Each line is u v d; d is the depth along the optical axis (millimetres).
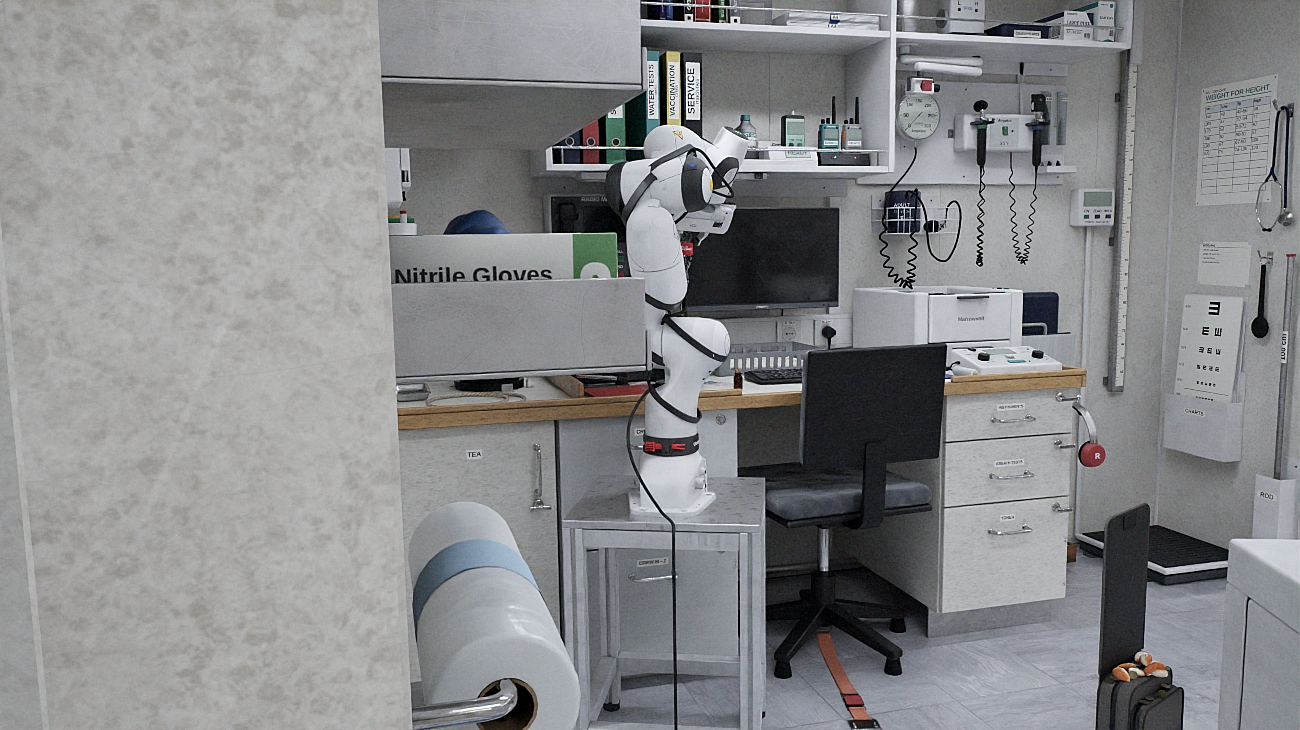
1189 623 2834
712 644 2508
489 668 512
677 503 1968
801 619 2643
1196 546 3336
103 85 319
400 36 450
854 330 3159
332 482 353
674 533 1880
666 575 2452
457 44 458
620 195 1939
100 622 338
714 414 2437
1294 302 3078
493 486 2307
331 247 344
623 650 2443
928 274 3307
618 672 2347
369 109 342
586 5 472
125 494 335
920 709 2338
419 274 499
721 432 2448
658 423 2033
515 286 478
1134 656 2038
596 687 2172
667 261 1913
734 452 2464
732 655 2527
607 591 2320
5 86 312
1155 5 3429
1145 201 3511
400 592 365
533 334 483
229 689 352
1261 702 547
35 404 325
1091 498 3595
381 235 349
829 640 2706
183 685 347
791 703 2379
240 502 346
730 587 2503
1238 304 3247
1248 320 3244
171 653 345
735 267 2931
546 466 2336
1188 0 3417
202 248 333
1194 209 3435
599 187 2956
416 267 499
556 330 486
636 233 1893
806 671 2555
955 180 3274
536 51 468
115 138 322
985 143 3166
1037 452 2710
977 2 3018
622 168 1950
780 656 2515
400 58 451
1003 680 2485
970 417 2639
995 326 2868
